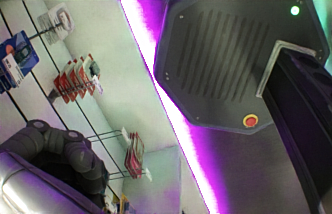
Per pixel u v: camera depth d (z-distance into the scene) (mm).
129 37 803
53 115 670
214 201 1456
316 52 684
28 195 84
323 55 688
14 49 429
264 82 729
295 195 1447
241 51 690
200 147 1219
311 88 495
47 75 685
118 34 797
